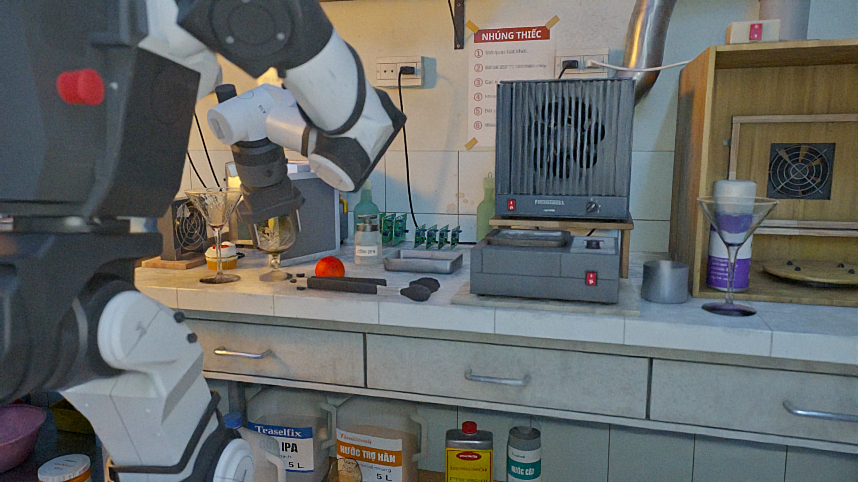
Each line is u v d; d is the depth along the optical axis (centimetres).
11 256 59.6
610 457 164.9
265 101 105.5
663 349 100.5
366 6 163.8
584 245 109.2
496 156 127.3
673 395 101.4
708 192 137.2
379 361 114.8
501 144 126.6
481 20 156.5
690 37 144.5
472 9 156.7
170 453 85.8
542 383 107.0
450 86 161.1
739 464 156.3
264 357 118.5
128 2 61.4
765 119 130.9
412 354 112.7
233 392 186.8
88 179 64.1
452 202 165.6
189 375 86.1
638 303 106.8
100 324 68.9
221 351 119.8
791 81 129.8
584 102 139.7
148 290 121.0
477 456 157.9
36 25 55.9
